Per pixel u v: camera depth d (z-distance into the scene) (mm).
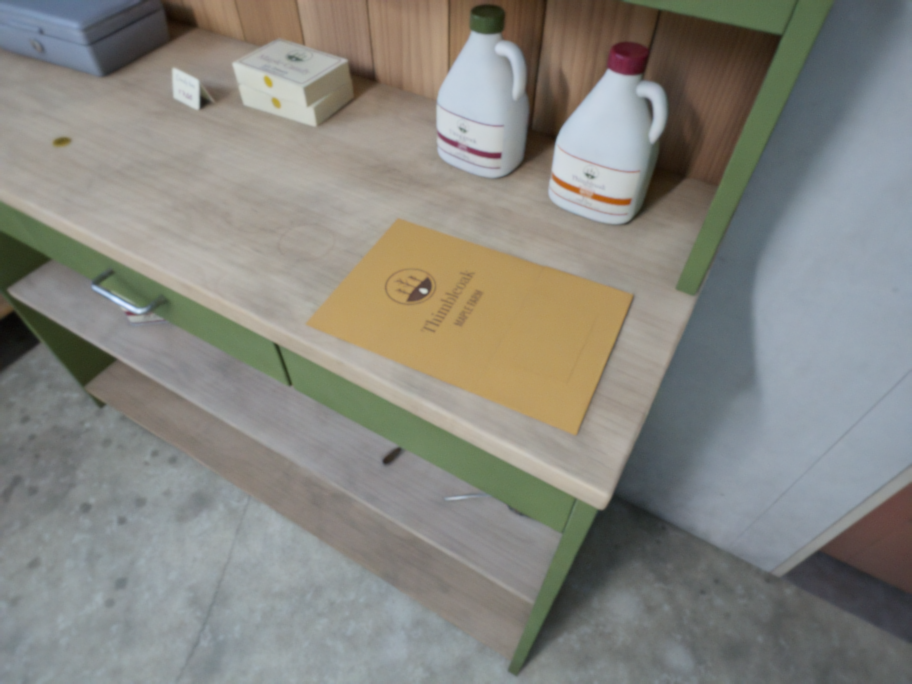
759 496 1157
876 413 885
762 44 626
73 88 907
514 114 699
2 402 1602
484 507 933
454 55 826
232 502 1420
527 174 767
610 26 693
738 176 514
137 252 665
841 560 1324
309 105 816
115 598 1276
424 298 618
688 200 733
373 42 883
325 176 762
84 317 1189
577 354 568
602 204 679
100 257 778
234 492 1437
